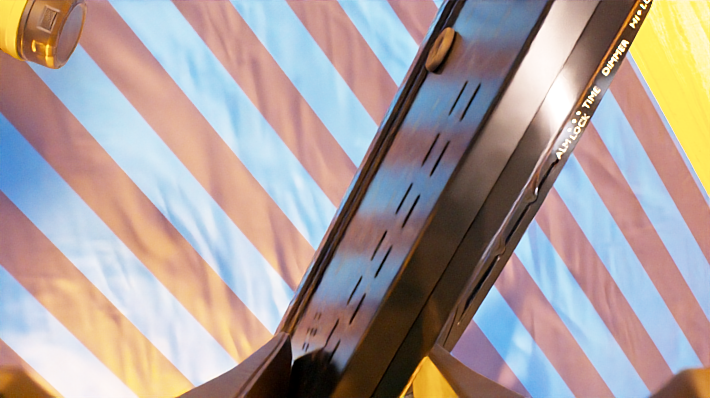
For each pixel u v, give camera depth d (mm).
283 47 381
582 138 465
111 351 363
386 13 402
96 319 358
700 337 529
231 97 373
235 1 368
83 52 342
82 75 343
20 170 337
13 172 336
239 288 386
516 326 461
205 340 382
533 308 465
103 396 364
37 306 347
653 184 494
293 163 390
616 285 491
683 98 460
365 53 399
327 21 389
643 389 512
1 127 332
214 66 368
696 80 436
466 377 98
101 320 359
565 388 483
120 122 353
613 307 492
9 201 337
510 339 460
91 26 343
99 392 363
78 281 353
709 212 518
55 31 224
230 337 387
